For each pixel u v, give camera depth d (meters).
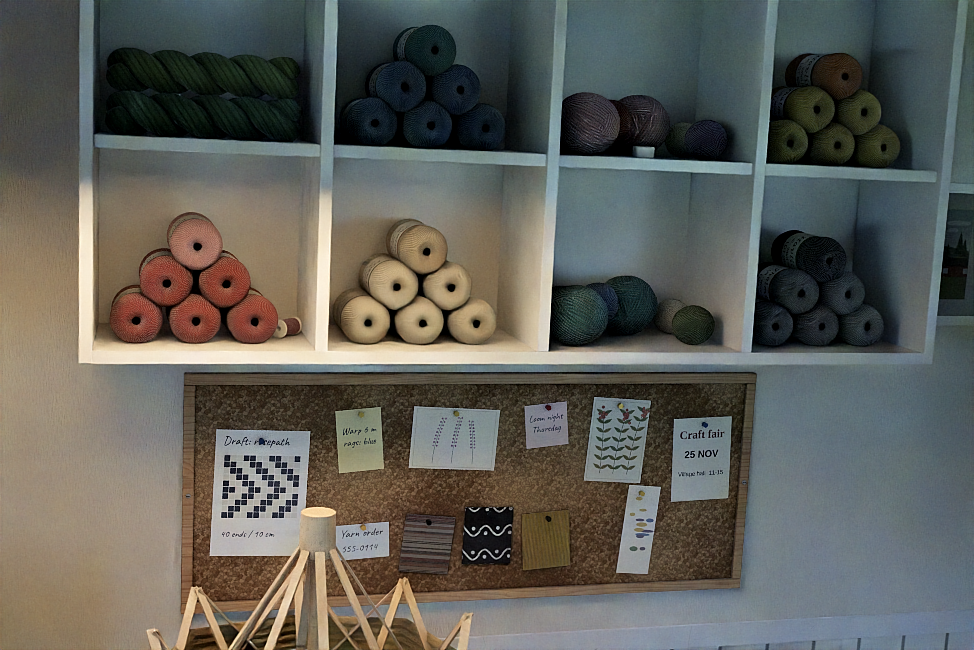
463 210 2.137
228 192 2.038
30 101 1.960
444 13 2.080
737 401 2.320
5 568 2.055
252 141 1.809
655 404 2.281
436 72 1.900
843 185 2.303
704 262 2.170
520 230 2.043
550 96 1.898
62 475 2.056
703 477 2.326
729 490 2.344
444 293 1.948
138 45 1.971
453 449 2.199
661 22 2.173
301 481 2.141
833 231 2.312
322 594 1.616
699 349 2.046
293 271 2.082
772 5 1.960
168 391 2.077
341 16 2.040
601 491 2.281
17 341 2.008
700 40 2.195
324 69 1.808
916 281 2.138
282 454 2.126
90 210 1.757
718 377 2.298
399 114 1.969
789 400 2.360
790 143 2.131
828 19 2.248
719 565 2.362
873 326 2.147
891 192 2.212
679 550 2.337
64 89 1.969
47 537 2.065
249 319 1.886
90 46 1.725
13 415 2.023
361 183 2.088
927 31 2.114
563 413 2.239
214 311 1.874
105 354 1.791
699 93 2.196
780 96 2.118
